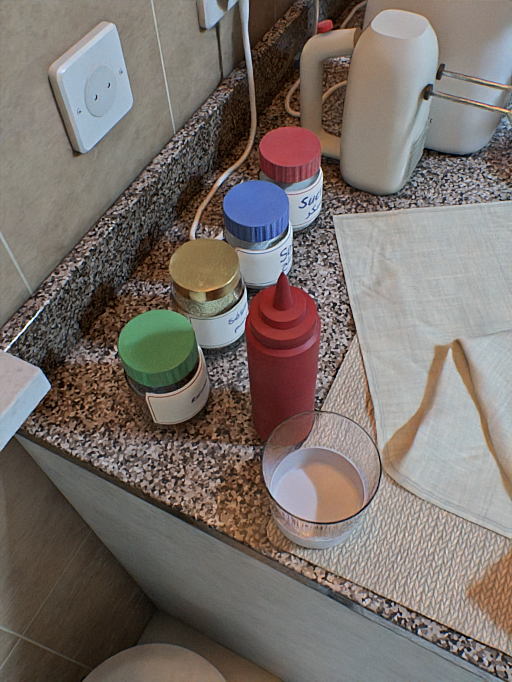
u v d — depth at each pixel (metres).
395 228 0.696
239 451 0.555
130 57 0.568
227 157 0.780
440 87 0.692
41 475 0.699
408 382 0.583
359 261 0.673
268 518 0.520
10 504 0.663
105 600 1.031
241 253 0.602
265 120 0.818
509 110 0.593
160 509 0.559
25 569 0.746
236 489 0.535
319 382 0.592
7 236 0.511
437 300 0.636
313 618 0.607
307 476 0.533
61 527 0.790
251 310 0.432
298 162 0.618
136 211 0.635
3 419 0.314
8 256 0.520
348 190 0.738
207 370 0.604
